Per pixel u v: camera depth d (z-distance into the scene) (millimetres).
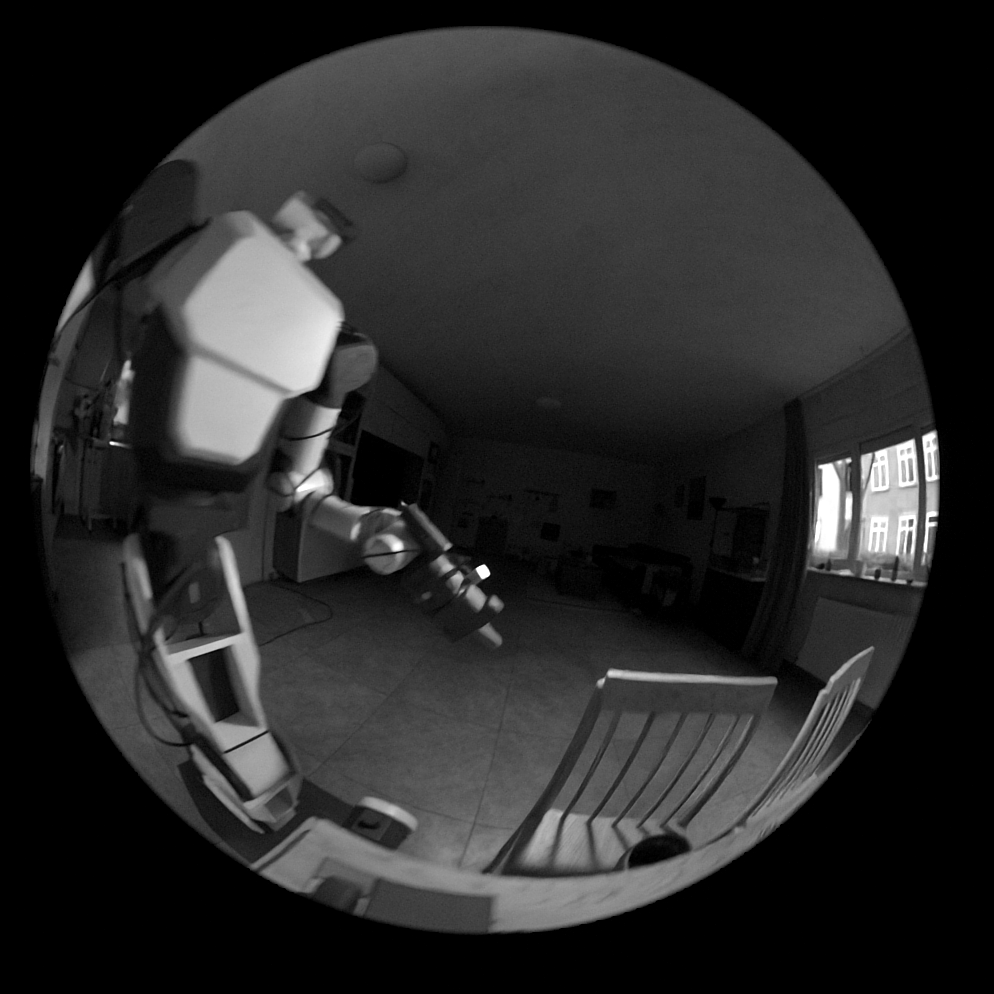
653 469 5813
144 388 107
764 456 2154
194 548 196
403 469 4348
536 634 2303
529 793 602
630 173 562
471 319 2086
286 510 453
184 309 103
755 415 2178
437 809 485
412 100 289
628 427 3862
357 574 3028
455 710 1146
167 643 614
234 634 240
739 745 191
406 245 1290
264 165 399
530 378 3028
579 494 6092
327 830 81
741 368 1598
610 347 2067
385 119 378
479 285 1648
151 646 102
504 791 614
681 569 3152
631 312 1561
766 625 1428
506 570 4815
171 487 173
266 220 830
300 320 238
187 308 106
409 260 1431
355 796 450
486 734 983
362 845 77
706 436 3286
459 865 222
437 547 435
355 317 2147
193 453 173
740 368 1605
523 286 1591
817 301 518
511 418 4644
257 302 175
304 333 252
